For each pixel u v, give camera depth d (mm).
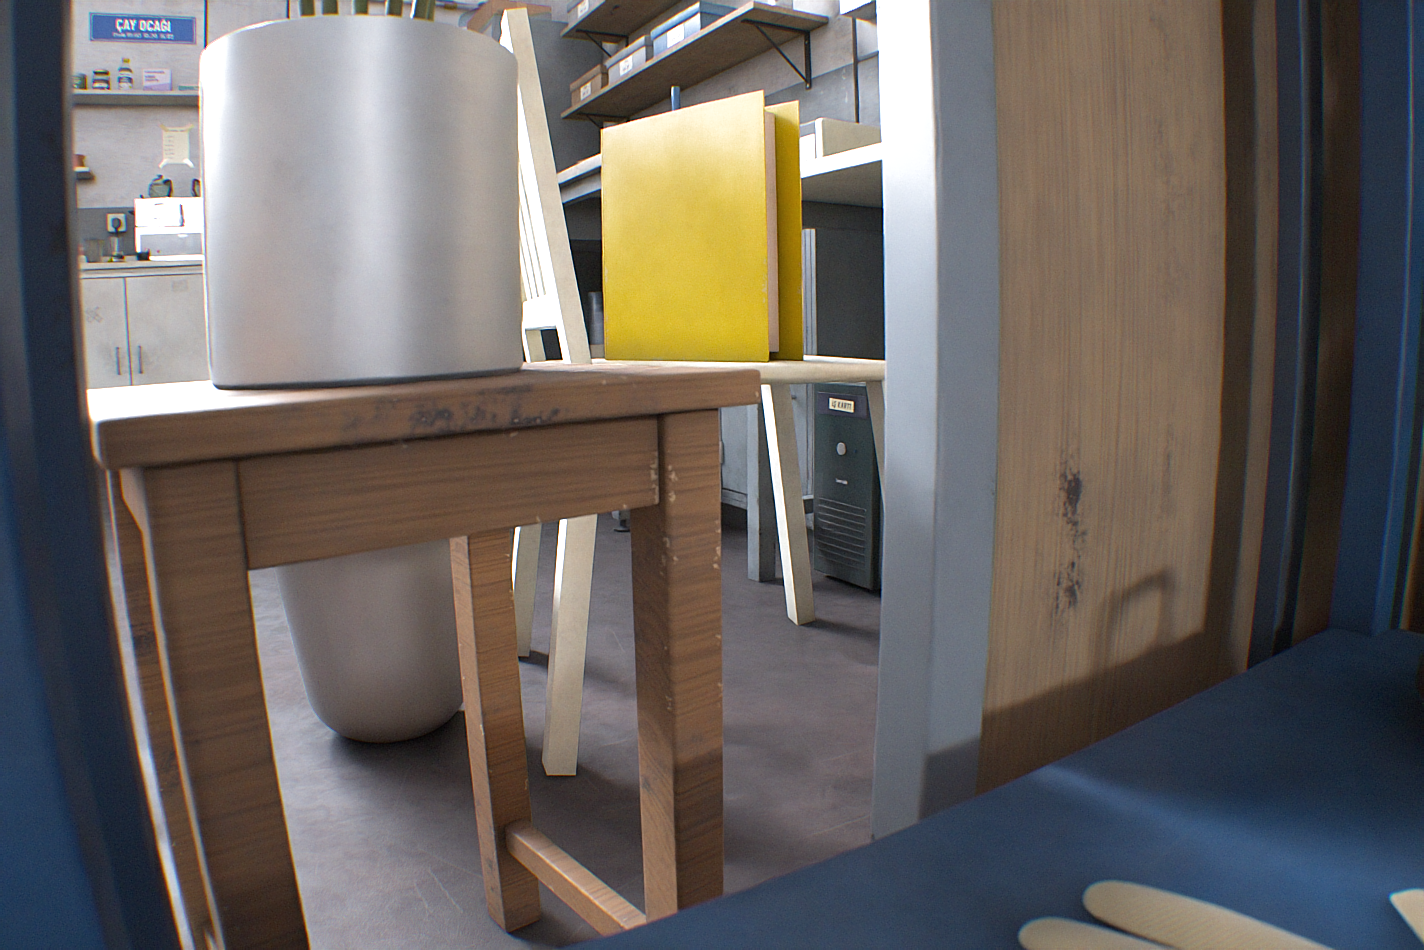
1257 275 559
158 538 294
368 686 968
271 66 366
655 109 3242
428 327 404
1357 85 619
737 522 2192
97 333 3415
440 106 393
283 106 369
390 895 731
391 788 925
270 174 374
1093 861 282
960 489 393
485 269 427
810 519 1893
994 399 397
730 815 876
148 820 226
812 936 254
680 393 419
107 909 174
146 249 3657
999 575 455
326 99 369
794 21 2310
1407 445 460
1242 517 584
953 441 387
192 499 301
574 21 3223
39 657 154
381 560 936
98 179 3760
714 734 478
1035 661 481
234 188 382
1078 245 456
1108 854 285
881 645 429
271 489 325
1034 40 424
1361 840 275
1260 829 290
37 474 169
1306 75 469
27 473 160
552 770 953
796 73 2476
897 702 421
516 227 459
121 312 3452
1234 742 358
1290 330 497
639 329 1182
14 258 159
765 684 1220
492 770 662
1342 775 320
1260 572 529
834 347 1840
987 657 459
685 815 472
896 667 420
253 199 379
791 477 1408
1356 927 231
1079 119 447
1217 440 553
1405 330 441
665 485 441
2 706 150
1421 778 311
